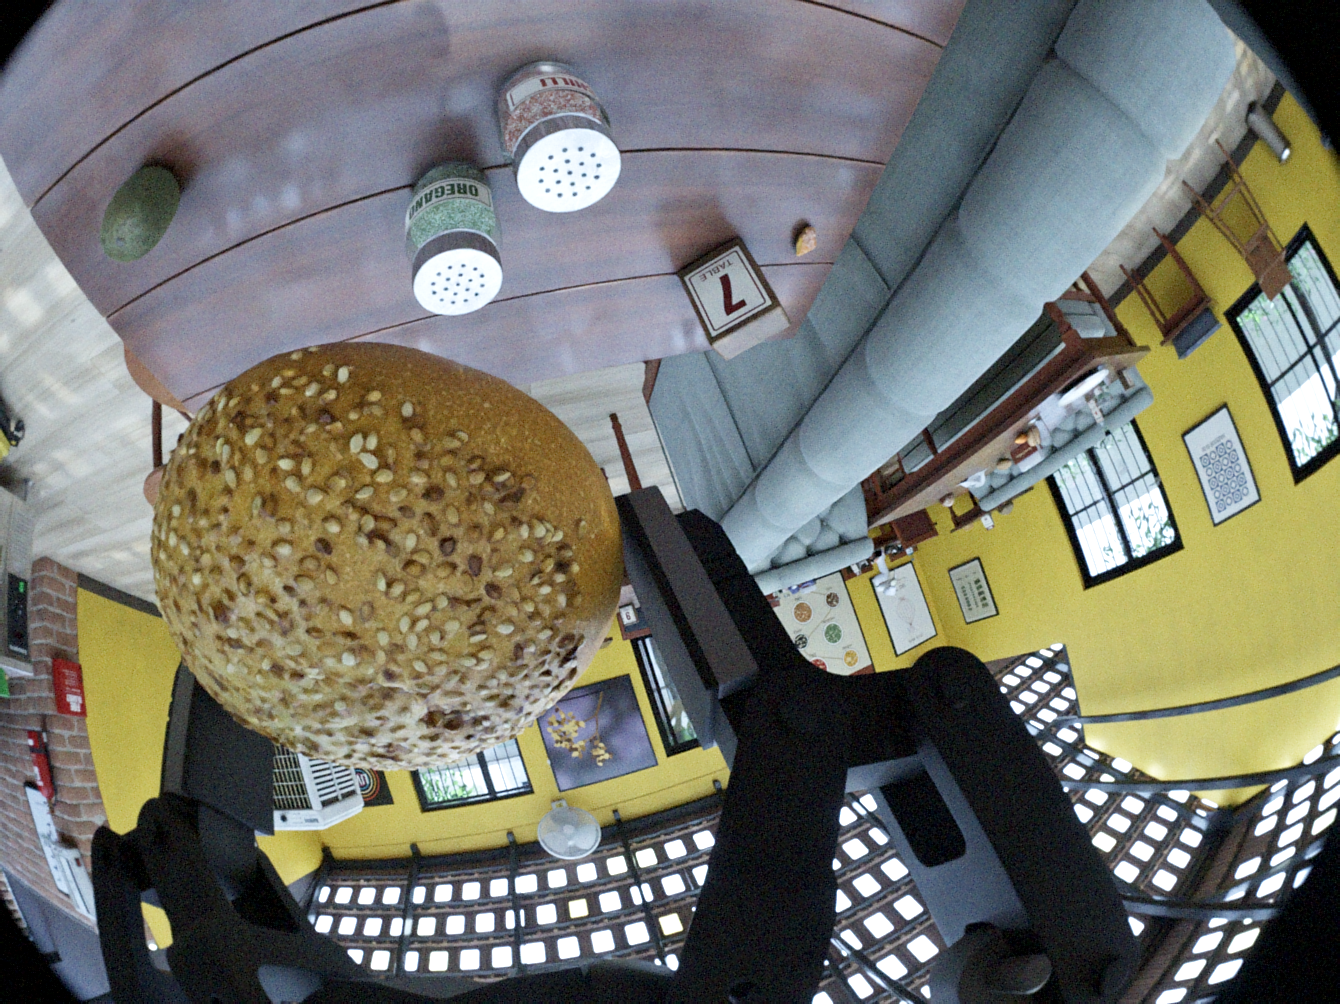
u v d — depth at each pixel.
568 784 4.144
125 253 0.147
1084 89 0.185
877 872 2.829
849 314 0.695
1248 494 1.479
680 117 0.291
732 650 0.057
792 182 0.372
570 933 2.784
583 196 0.235
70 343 0.665
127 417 1.035
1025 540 3.885
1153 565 2.444
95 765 1.157
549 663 0.061
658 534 0.072
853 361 0.642
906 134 0.458
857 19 0.218
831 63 0.257
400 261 0.334
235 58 0.131
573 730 4.362
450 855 3.621
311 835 3.298
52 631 1.184
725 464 1.294
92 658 1.499
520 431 0.056
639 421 2.376
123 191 0.128
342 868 3.293
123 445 1.117
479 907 3.026
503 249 0.363
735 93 0.278
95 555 1.540
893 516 2.593
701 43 0.234
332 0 0.131
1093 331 1.875
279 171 0.216
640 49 0.232
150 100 0.110
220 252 0.244
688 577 0.066
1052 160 0.254
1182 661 2.073
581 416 2.171
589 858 3.657
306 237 0.274
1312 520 0.850
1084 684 3.164
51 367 0.658
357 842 3.525
